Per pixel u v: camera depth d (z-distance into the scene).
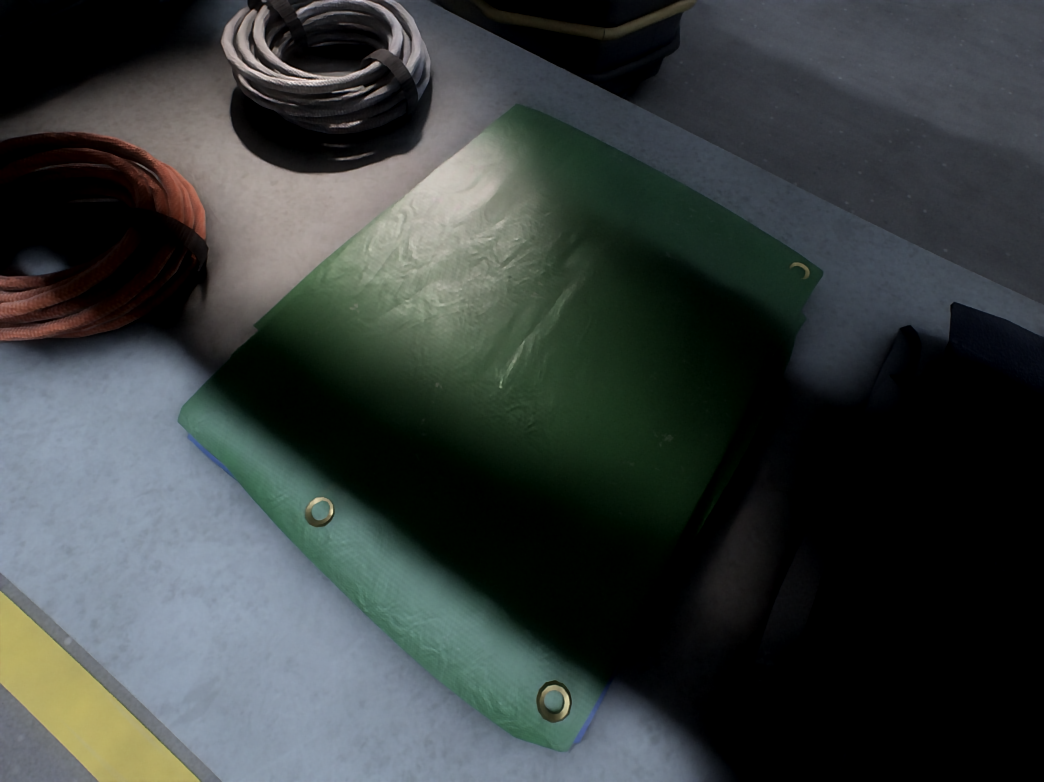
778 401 0.426
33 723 0.491
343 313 0.395
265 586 0.335
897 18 1.157
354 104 0.479
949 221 0.888
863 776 0.251
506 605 0.318
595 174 0.477
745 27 1.102
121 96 0.520
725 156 0.553
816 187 0.900
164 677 0.309
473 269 0.422
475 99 0.561
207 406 0.360
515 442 0.361
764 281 0.436
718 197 0.525
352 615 0.331
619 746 0.312
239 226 0.460
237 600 0.330
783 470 0.399
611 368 0.392
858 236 0.516
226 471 0.359
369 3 0.526
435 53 0.591
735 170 0.545
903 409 0.364
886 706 0.263
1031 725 0.267
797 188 0.540
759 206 0.524
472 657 0.308
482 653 0.309
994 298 0.494
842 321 0.468
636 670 0.330
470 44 0.604
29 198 0.455
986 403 0.347
